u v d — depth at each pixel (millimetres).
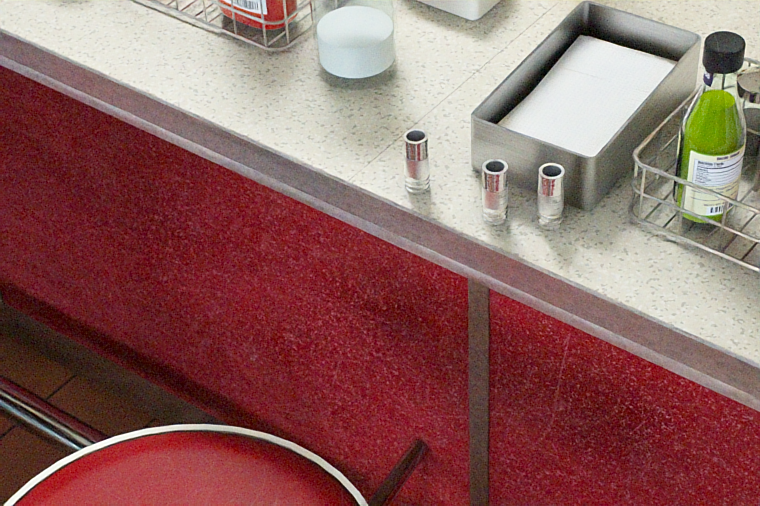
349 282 1812
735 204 1236
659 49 1430
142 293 2115
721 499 1656
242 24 1534
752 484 1610
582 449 1746
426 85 1457
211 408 2203
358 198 1367
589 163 1292
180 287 2046
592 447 1733
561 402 1715
